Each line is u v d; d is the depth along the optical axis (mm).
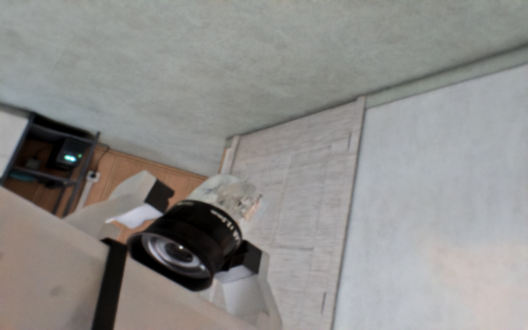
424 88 1607
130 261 119
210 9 1411
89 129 2923
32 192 2984
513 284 1114
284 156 2150
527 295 1079
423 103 1592
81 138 2861
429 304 1265
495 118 1343
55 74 2105
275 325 162
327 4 1302
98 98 2336
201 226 158
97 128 2874
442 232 1325
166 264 172
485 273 1178
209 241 156
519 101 1305
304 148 2048
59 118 2781
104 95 2281
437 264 1296
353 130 1811
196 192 179
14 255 95
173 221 158
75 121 2794
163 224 157
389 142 1644
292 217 1916
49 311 95
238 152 2529
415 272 1341
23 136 2655
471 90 1453
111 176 3329
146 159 3507
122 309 108
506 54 1396
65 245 106
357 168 1719
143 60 1829
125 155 3412
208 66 1798
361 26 1384
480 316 1144
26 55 1945
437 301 1250
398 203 1497
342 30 1419
